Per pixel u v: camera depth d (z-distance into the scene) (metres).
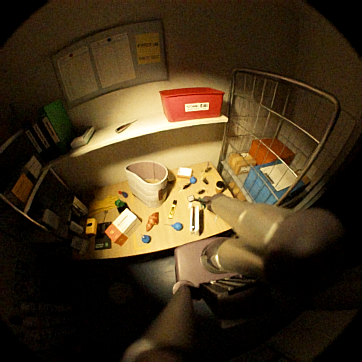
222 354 0.495
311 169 0.796
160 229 0.801
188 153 1.092
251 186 0.830
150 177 1.087
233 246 0.224
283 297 0.810
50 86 0.372
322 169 0.667
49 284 0.712
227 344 0.586
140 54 0.449
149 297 1.076
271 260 0.089
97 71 0.445
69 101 0.499
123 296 0.925
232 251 0.211
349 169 1.043
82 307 0.867
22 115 0.369
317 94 0.472
